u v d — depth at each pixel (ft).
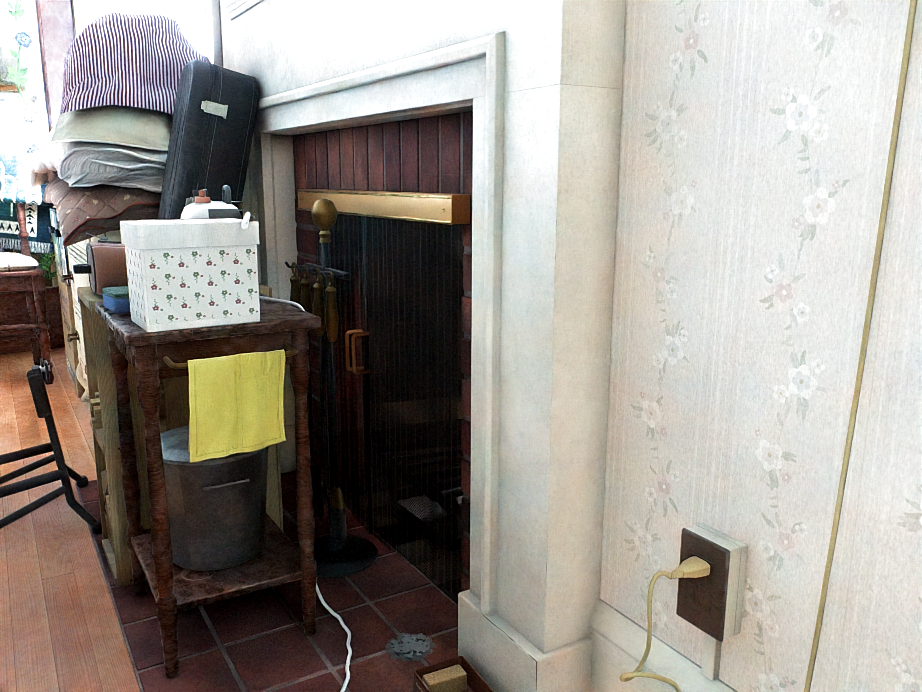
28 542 5.574
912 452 2.328
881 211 2.297
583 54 3.060
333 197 5.452
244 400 3.738
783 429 2.707
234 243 3.743
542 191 3.196
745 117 2.707
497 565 3.810
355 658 4.214
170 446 4.233
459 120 4.173
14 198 10.307
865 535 2.486
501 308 3.544
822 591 2.569
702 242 2.927
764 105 2.637
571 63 3.038
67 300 9.070
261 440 3.829
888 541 2.422
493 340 3.570
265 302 4.507
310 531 4.286
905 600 2.395
